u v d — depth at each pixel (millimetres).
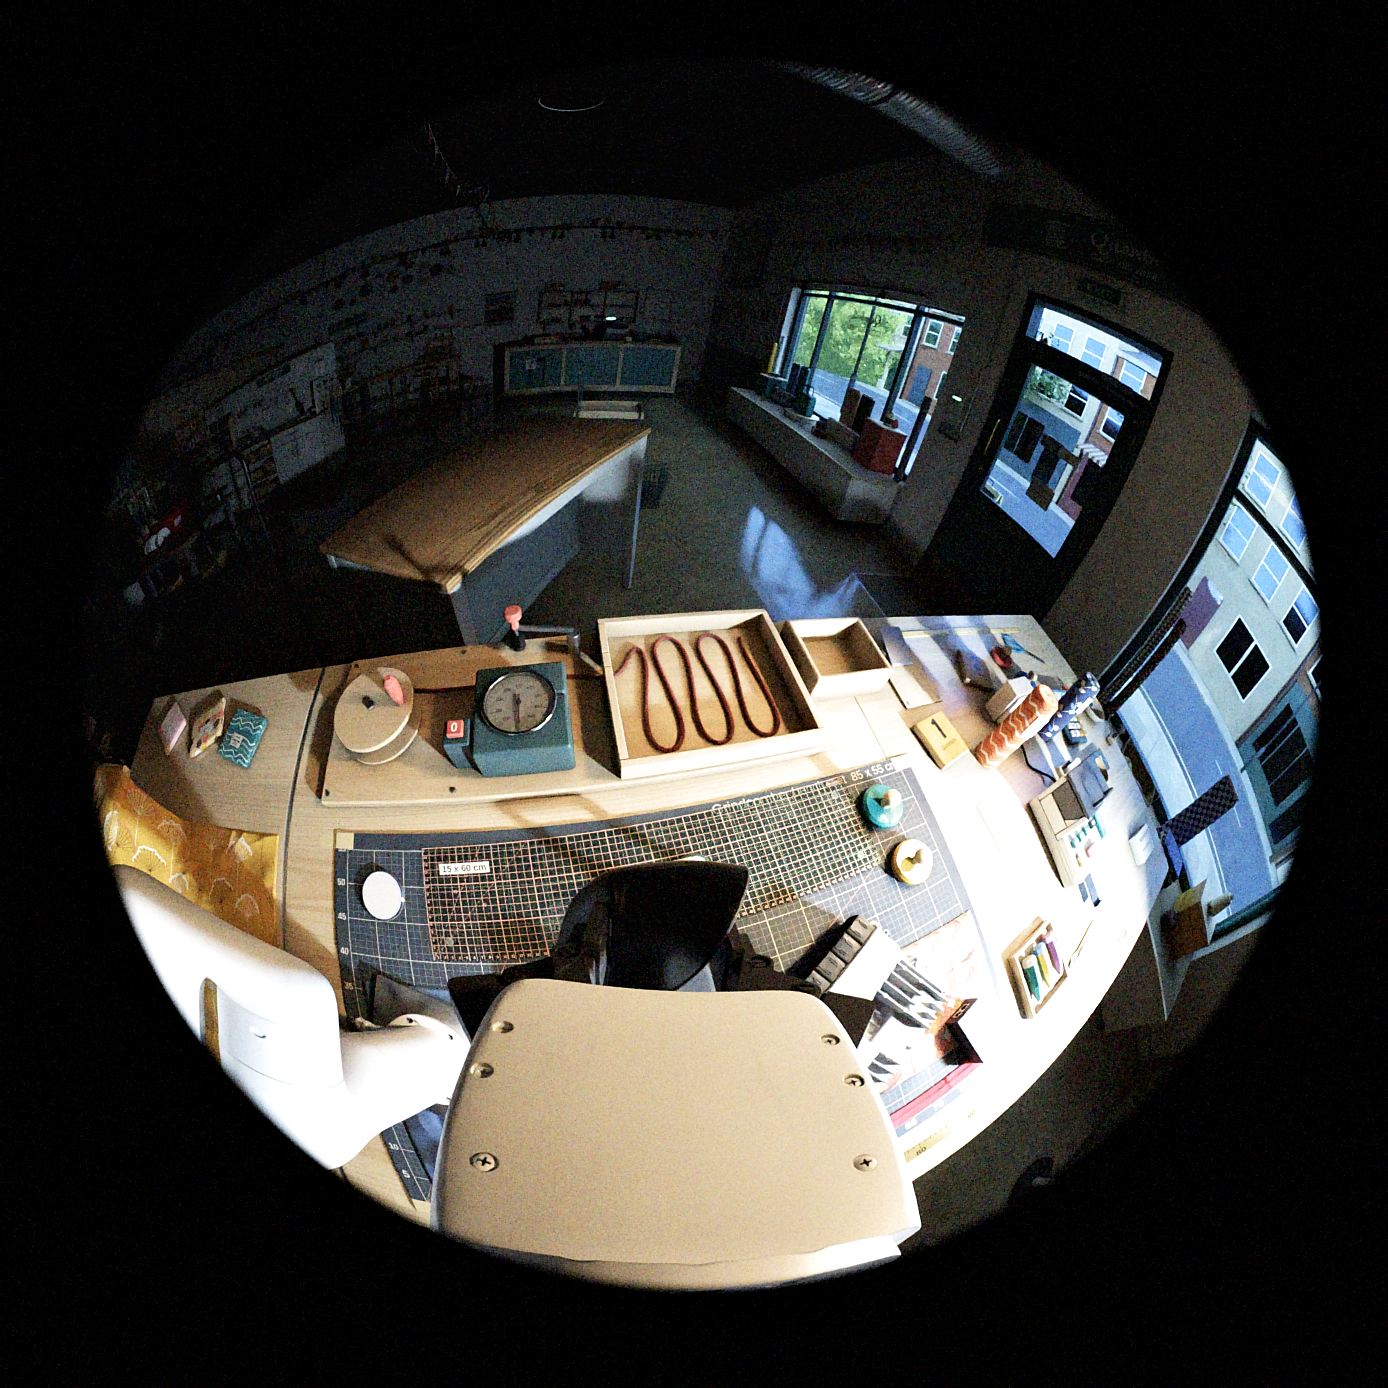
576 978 105
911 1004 346
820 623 740
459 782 475
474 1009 81
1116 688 1415
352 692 471
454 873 405
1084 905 453
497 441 1332
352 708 455
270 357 2452
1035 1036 290
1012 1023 320
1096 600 1504
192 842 227
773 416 3704
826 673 728
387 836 410
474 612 1370
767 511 3126
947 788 611
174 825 205
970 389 1968
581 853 467
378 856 388
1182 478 723
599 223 3738
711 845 503
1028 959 379
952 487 2440
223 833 281
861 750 639
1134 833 566
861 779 600
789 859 503
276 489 2541
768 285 3921
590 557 2366
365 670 548
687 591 2288
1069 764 653
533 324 5149
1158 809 1103
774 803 555
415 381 5075
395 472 2999
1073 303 829
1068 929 423
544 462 1209
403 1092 120
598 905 160
